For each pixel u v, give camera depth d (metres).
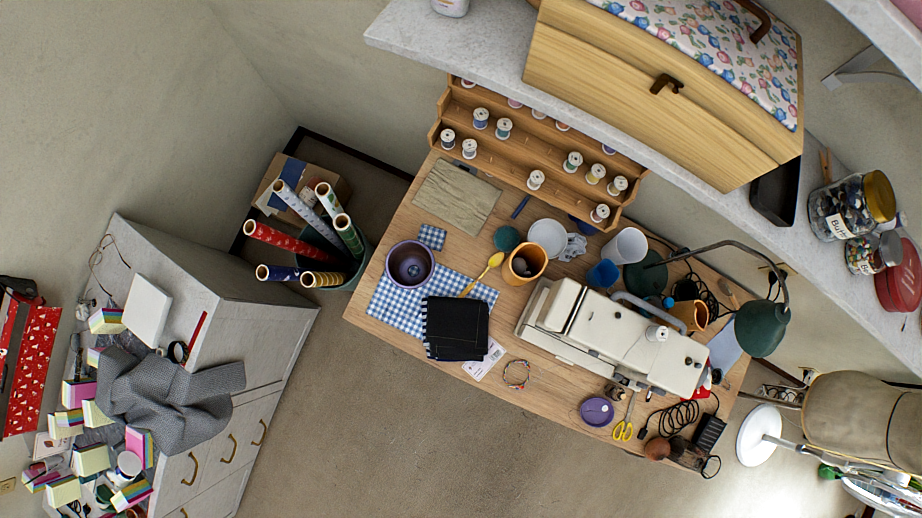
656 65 0.283
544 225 1.029
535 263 0.946
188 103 1.036
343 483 1.628
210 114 1.172
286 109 1.625
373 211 1.822
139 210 1.023
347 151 1.825
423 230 1.042
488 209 1.051
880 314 0.378
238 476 1.429
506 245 1.003
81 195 0.748
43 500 0.719
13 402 0.545
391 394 1.701
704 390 0.940
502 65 0.413
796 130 0.261
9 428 0.533
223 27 0.992
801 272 0.401
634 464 1.659
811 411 0.788
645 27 0.265
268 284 1.529
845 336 0.882
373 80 1.022
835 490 1.591
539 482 1.646
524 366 0.999
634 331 0.733
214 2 0.842
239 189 1.577
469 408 1.698
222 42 1.030
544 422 1.692
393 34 0.418
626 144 0.402
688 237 0.998
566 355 0.912
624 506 1.623
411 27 0.420
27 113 0.484
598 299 0.742
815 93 0.355
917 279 0.342
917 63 0.108
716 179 0.379
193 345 0.841
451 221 1.047
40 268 0.663
